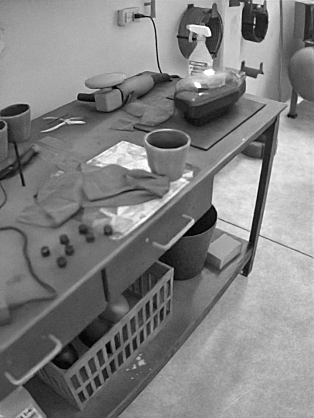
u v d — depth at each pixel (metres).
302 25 2.832
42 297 0.611
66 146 1.069
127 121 1.184
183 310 1.449
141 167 0.970
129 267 0.809
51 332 0.652
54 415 1.058
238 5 2.040
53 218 0.801
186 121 1.181
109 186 0.885
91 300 0.729
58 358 1.194
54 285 0.653
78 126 1.179
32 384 1.153
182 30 1.739
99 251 0.725
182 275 1.549
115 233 0.767
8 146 1.085
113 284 0.778
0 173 0.926
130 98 1.273
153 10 1.518
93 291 0.724
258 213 1.660
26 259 0.695
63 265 0.685
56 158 1.016
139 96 1.349
